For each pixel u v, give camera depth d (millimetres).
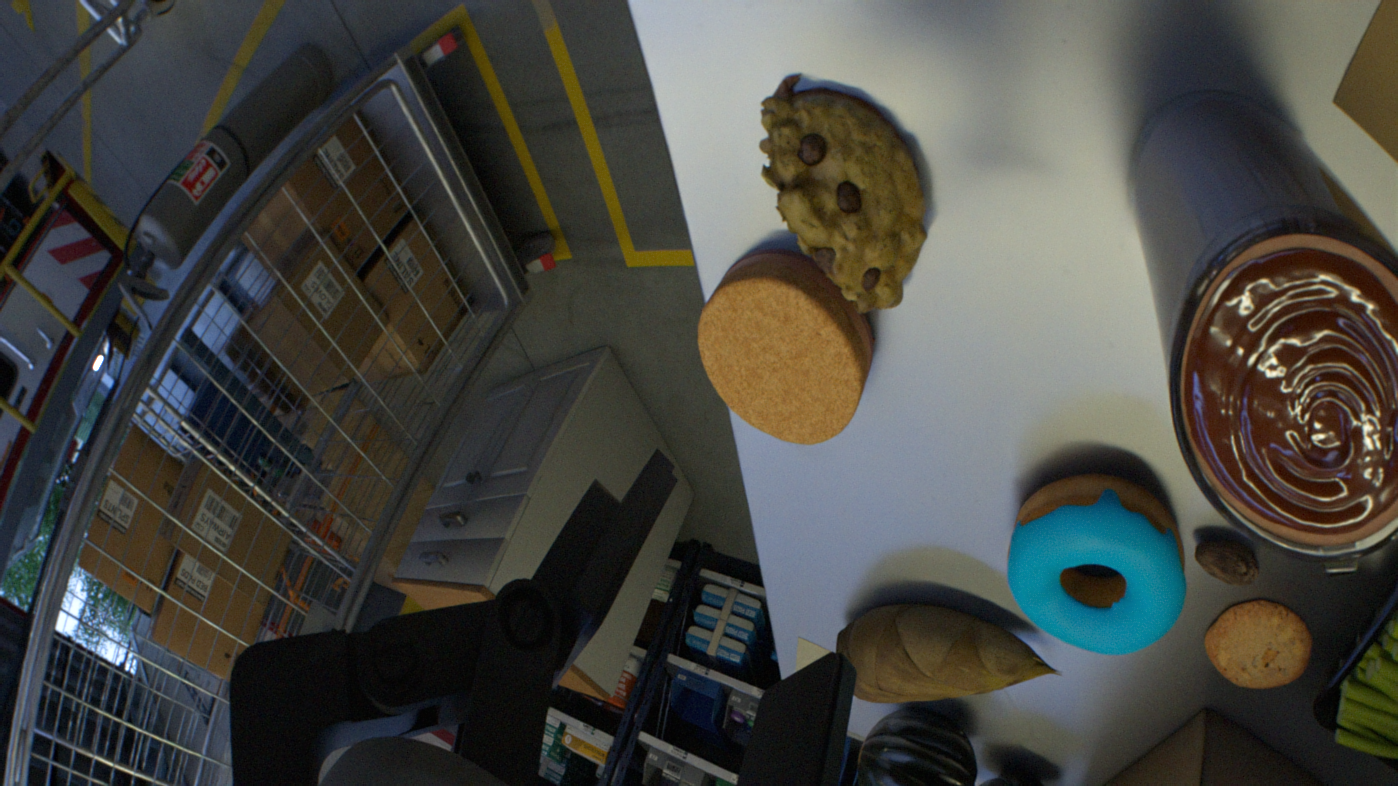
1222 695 226
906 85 87
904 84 87
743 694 1998
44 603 209
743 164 133
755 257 161
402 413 2006
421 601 1632
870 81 90
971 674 304
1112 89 51
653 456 92
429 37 418
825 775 108
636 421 1512
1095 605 217
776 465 285
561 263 1073
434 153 582
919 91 87
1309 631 143
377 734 69
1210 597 183
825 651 473
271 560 729
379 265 728
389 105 461
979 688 312
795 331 171
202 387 941
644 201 857
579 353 1385
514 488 1288
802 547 348
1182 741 269
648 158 753
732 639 2069
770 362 191
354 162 523
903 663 323
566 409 1294
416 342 923
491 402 1632
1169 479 153
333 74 407
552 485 1314
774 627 479
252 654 51
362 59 405
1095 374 140
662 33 89
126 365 1627
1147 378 126
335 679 59
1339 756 172
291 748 54
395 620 64
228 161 315
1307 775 207
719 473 1700
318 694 57
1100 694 307
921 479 242
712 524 2010
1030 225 109
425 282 862
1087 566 225
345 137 463
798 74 95
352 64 406
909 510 266
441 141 576
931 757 423
